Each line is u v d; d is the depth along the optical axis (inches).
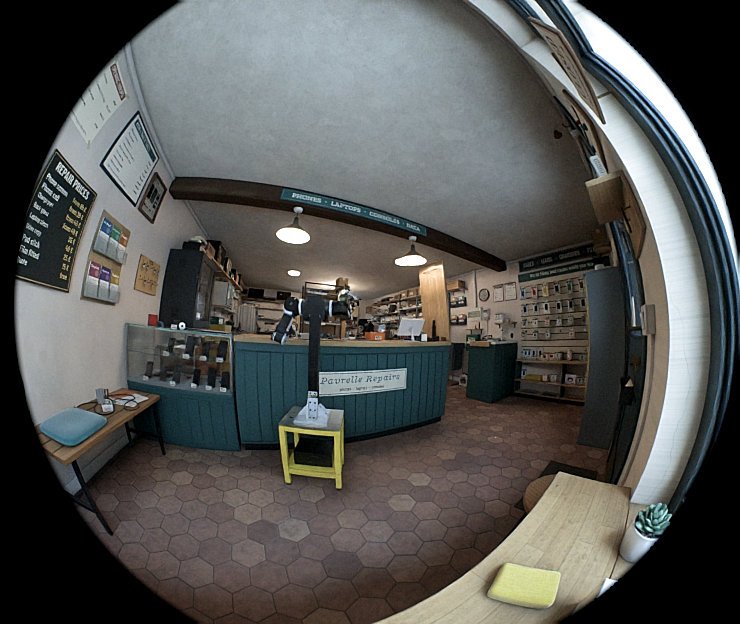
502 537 18.77
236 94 24.99
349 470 47.53
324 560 17.07
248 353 51.87
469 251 111.11
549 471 33.69
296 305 47.79
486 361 108.38
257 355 53.36
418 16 11.85
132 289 35.36
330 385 61.95
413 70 24.70
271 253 134.73
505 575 3.44
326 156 52.80
